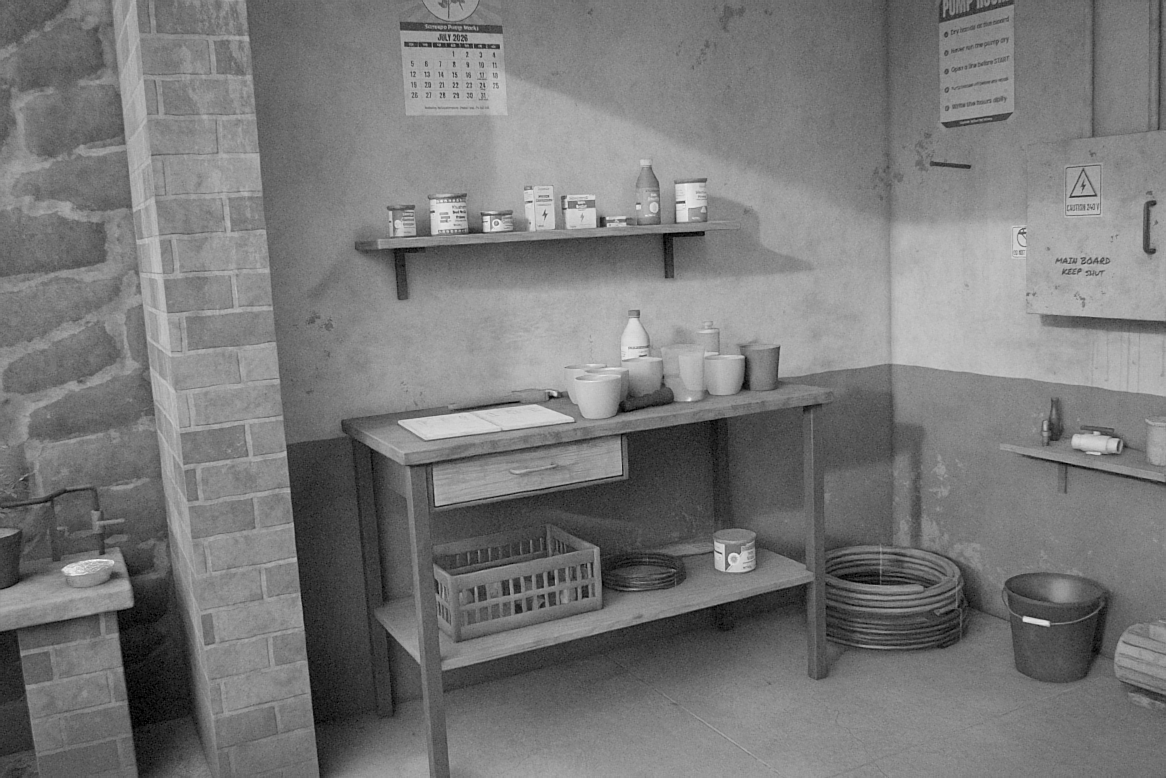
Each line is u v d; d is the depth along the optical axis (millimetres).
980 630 3345
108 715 2532
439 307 2972
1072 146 2809
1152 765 2465
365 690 2994
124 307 2837
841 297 3622
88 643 2494
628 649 3359
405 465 2389
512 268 3059
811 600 3028
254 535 2439
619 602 2854
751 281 3445
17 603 2387
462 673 3127
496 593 2882
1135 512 2949
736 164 3369
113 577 2551
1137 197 2657
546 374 3145
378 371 2912
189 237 2304
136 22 2235
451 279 2979
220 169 2318
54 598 2412
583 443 2623
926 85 3460
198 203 2305
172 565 2958
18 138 2675
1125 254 2707
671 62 3222
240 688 2461
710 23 3270
